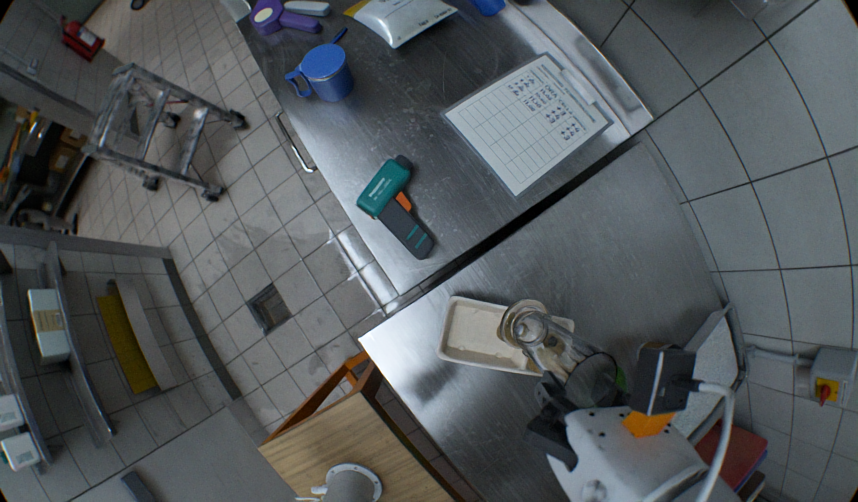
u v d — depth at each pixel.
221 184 1.469
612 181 0.553
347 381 1.412
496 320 0.537
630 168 0.555
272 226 1.455
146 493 0.501
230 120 1.355
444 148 0.576
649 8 0.333
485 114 0.575
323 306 1.433
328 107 0.582
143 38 1.565
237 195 1.465
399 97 0.582
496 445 0.524
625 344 0.534
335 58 0.482
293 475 0.555
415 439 1.395
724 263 0.512
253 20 0.554
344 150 0.576
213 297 1.434
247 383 1.408
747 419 0.534
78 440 0.374
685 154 0.487
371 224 0.568
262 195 1.464
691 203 0.543
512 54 0.589
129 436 0.605
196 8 1.568
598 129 0.575
